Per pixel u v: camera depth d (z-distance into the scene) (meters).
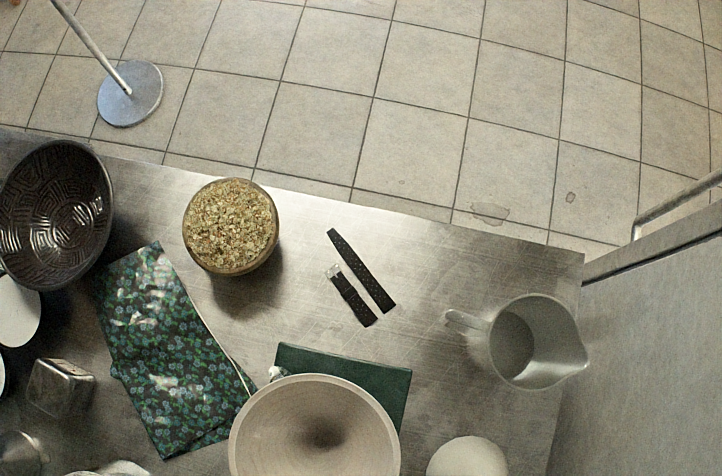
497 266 0.726
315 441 0.497
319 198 0.743
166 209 0.739
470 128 1.704
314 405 0.455
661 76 1.760
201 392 0.680
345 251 0.724
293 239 0.732
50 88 1.736
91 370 0.692
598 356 0.788
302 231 0.734
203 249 0.638
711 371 0.473
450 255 0.729
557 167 1.681
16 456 0.628
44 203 0.694
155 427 0.659
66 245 0.694
